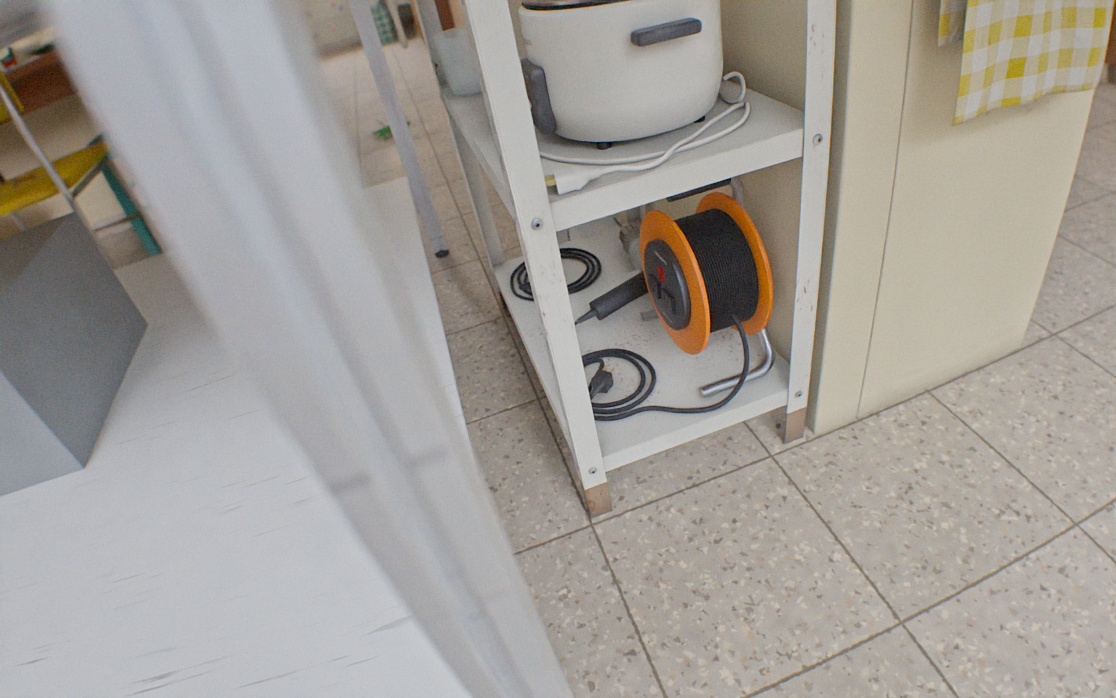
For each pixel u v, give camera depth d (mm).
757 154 639
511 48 507
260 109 113
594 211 619
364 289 141
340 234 132
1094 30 571
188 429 868
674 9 579
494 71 514
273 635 578
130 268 1423
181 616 611
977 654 640
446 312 1422
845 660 672
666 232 842
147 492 775
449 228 1782
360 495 176
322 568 635
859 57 599
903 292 818
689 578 796
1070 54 592
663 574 807
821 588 748
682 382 920
